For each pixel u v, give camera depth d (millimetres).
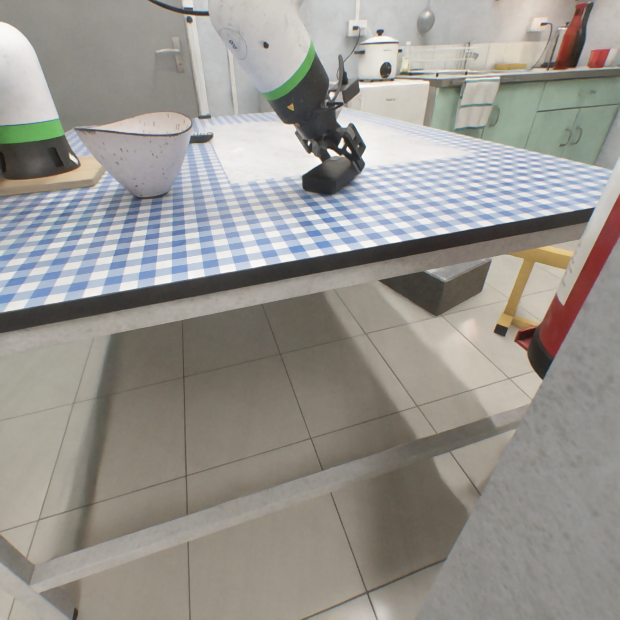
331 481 749
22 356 1451
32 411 1213
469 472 979
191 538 692
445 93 1879
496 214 503
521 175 659
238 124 1358
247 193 628
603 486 166
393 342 1439
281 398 1219
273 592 773
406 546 836
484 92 1850
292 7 445
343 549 836
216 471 1008
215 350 1438
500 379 1255
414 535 855
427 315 1580
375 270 467
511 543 234
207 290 396
